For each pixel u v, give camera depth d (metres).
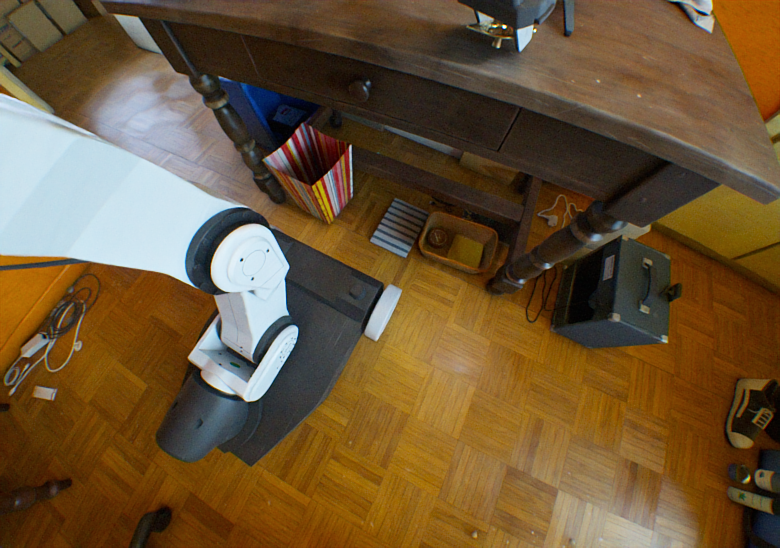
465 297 0.955
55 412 0.784
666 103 0.272
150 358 0.865
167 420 0.495
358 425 0.794
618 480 0.723
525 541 0.671
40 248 0.161
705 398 0.806
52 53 1.739
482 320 0.922
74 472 0.717
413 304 0.945
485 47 0.306
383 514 0.703
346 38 0.316
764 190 0.238
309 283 0.777
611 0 0.383
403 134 1.264
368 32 0.318
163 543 0.659
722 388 0.816
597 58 0.304
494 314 0.931
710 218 0.875
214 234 0.306
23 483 0.690
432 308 0.939
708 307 0.935
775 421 0.712
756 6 0.430
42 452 0.733
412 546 0.672
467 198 0.944
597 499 0.706
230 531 0.679
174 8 0.369
